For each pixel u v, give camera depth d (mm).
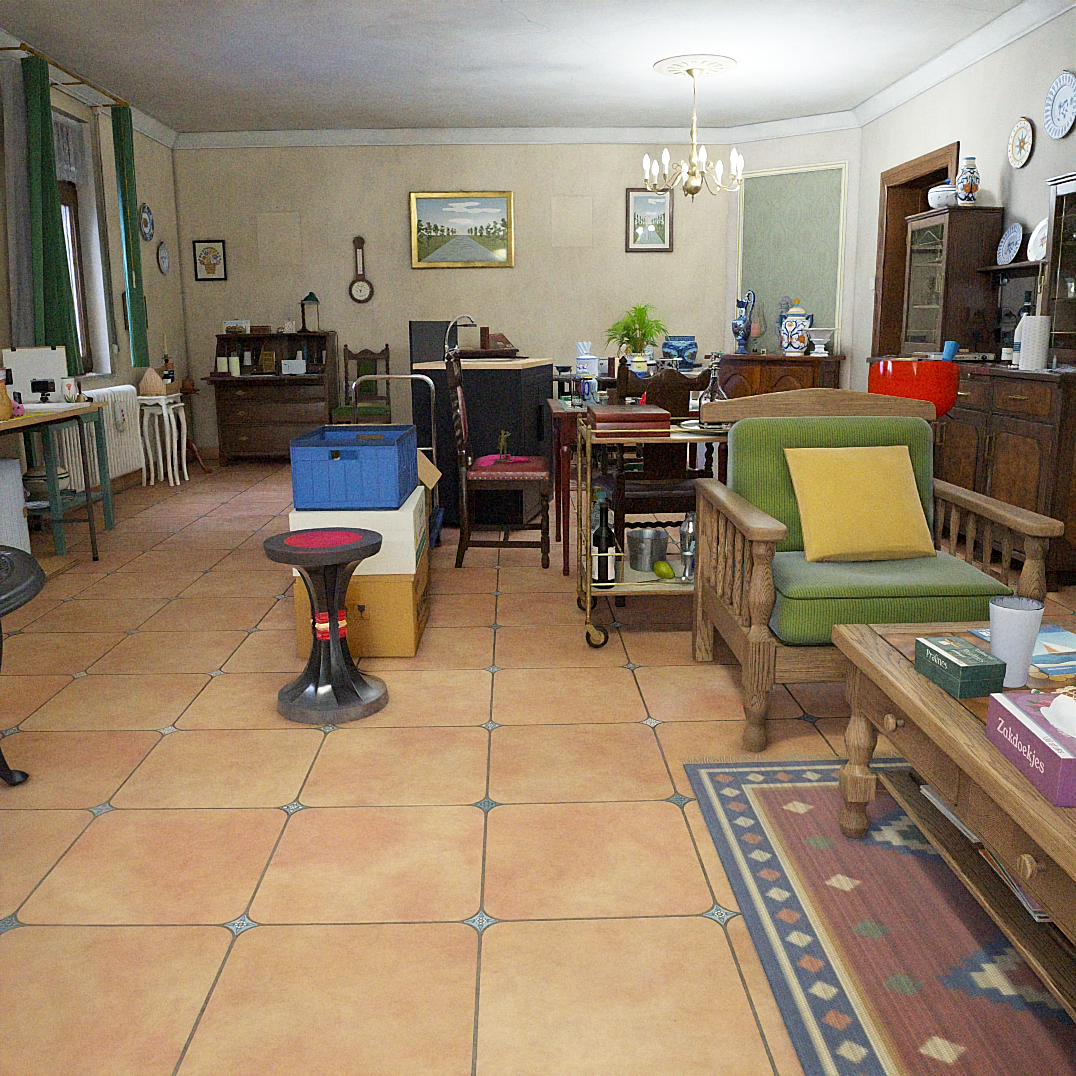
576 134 7643
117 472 6175
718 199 7840
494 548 4750
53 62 5083
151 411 6736
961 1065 1364
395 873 1906
